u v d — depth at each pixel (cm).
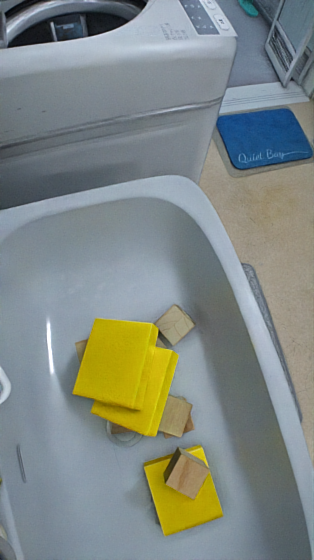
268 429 42.7
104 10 69.4
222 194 142.2
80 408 52.9
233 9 185.5
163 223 53.3
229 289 46.0
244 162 146.7
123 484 49.6
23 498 38.9
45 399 51.5
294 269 132.5
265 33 178.9
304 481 37.4
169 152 65.7
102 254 57.1
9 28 64.0
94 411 44.5
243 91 161.3
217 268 47.7
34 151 55.1
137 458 50.9
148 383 42.6
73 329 56.7
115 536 46.9
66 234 52.0
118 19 73.7
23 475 40.5
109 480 49.7
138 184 49.3
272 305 127.6
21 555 34.0
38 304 55.6
